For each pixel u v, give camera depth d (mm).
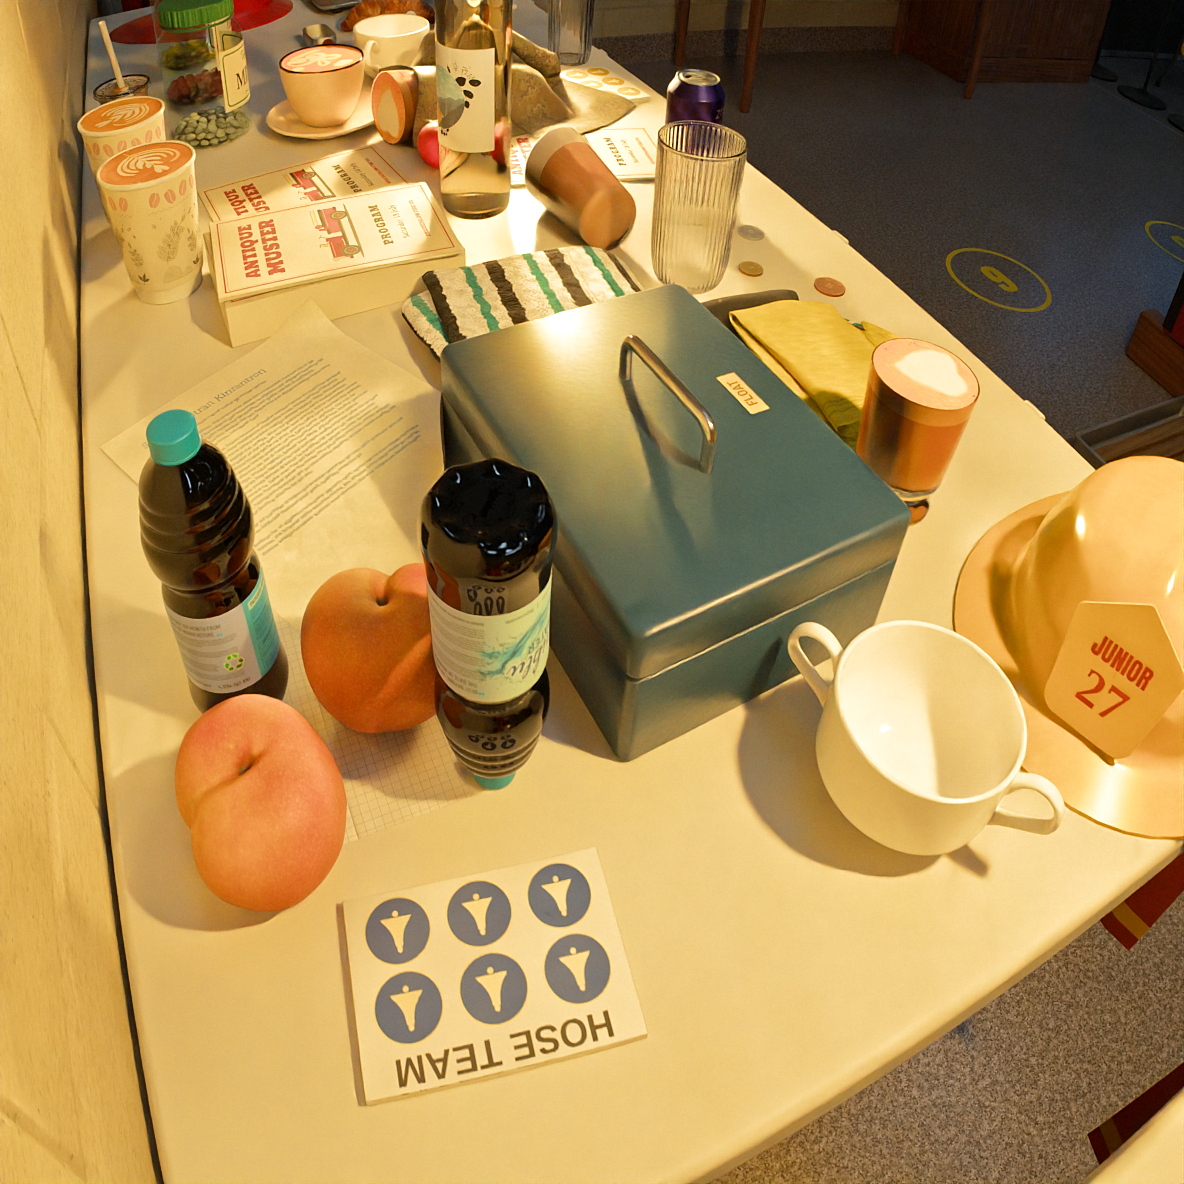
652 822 471
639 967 420
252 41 1300
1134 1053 1095
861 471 515
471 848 457
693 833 468
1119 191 3094
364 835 458
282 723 411
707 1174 368
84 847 410
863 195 2793
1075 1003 1147
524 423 528
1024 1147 1022
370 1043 384
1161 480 507
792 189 2777
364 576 476
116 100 832
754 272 847
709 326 607
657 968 420
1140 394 2159
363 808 468
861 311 817
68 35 1088
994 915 439
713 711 506
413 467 643
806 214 945
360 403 689
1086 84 4043
